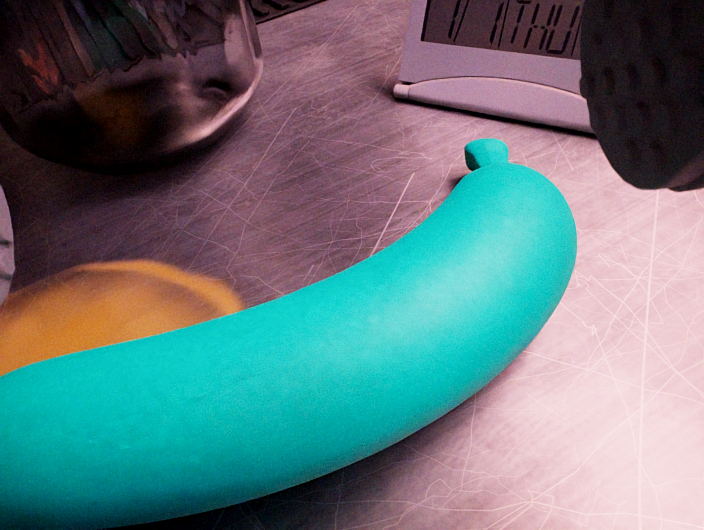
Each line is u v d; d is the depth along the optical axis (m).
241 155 0.241
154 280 0.189
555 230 0.133
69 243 0.212
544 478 0.121
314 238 0.192
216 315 0.172
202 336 0.114
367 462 0.130
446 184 0.203
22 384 0.114
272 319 0.114
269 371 0.106
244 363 0.107
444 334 0.112
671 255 0.162
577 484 0.119
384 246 0.184
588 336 0.146
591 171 0.196
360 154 0.227
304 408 0.105
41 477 0.105
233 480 0.105
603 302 0.153
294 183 0.219
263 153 0.239
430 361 0.110
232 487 0.106
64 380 0.112
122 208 0.224
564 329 0.149
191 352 0.111
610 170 0.195
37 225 0.225
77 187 0.242
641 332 0.144
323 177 0.219
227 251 0.194
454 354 0.112
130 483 0.104
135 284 0.189
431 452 0.129
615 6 0.057
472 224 0.128
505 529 0.115
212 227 0.206
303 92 0.276
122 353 0.115
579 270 0.163
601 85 0.062
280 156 0.236
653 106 0.054
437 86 0.242
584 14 0.064
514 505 0.118
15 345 0.175
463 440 0.130
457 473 0.125
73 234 0.216
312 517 0.123
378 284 0.117
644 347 0.141
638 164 0.059
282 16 0.361
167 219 0.214
